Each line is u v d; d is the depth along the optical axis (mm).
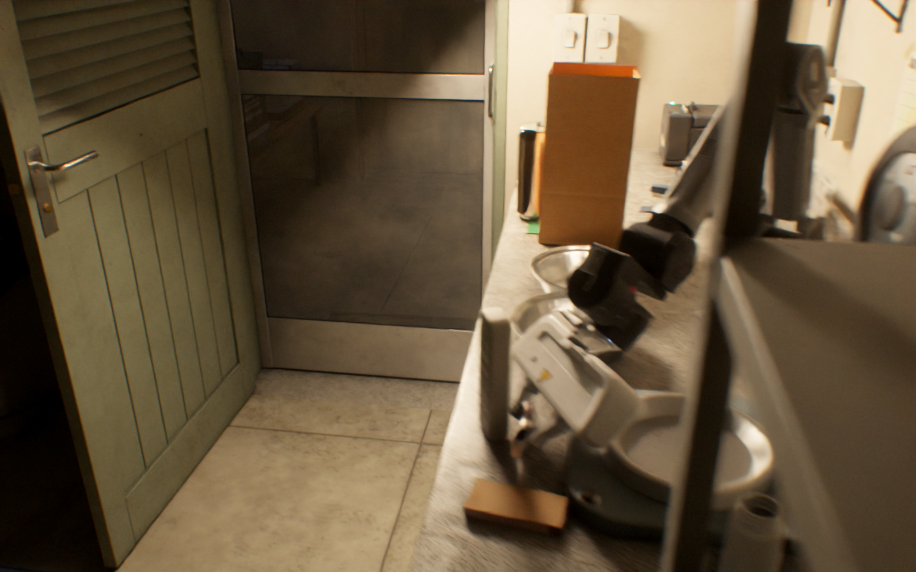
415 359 2717
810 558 280
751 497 722
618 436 898
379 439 2453
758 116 470
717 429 563
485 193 2419
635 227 899
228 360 2489
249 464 2342
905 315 400
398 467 2324
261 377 2777
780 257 469
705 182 888
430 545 784
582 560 764
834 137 1612
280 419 2551
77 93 1692
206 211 2277
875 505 272
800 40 1986
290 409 2603
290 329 2746
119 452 1937
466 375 1074
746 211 495
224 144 2408
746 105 468
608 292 819
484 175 2396
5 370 2382
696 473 582
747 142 477
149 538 2065
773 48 453
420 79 2304
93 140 1735
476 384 1053
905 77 1368
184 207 2154
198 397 2314
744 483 802
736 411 918
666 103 2022
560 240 1492
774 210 1072
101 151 1766
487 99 2298
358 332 2707
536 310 1186
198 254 2250
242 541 2053
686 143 1923
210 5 2262
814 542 277
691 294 1298
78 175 1694
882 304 411
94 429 1818
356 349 2737
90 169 1732
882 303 412
